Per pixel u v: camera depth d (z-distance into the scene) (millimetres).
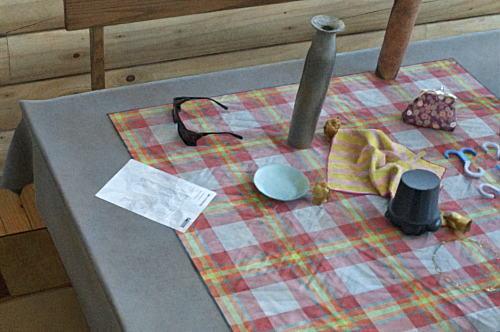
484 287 1538
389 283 1533
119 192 1678
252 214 1650
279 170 1733
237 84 1980
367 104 1949
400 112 1933
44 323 1742
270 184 1712
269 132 1849
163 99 1921
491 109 1963
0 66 2558
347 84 2006
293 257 1569
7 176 1999
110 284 1486
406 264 1571
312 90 1690
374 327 1454
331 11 2854
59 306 1780
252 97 1944
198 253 1564
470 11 3089
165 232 1602
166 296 1483
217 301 1479
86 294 1673
